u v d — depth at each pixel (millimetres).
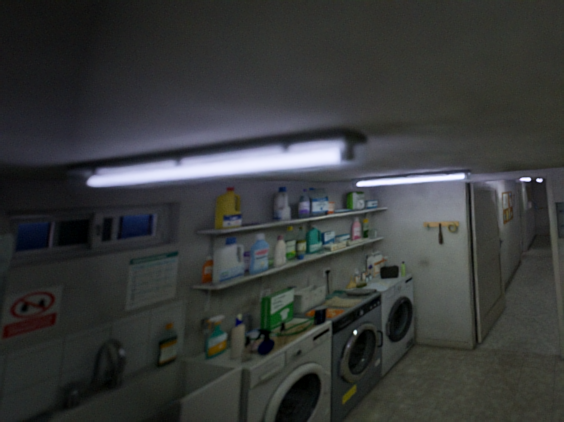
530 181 9661
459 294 3219
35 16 237
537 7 265
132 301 1610
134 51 299
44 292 1346
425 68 382
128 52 300
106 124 547
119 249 1636
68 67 323
